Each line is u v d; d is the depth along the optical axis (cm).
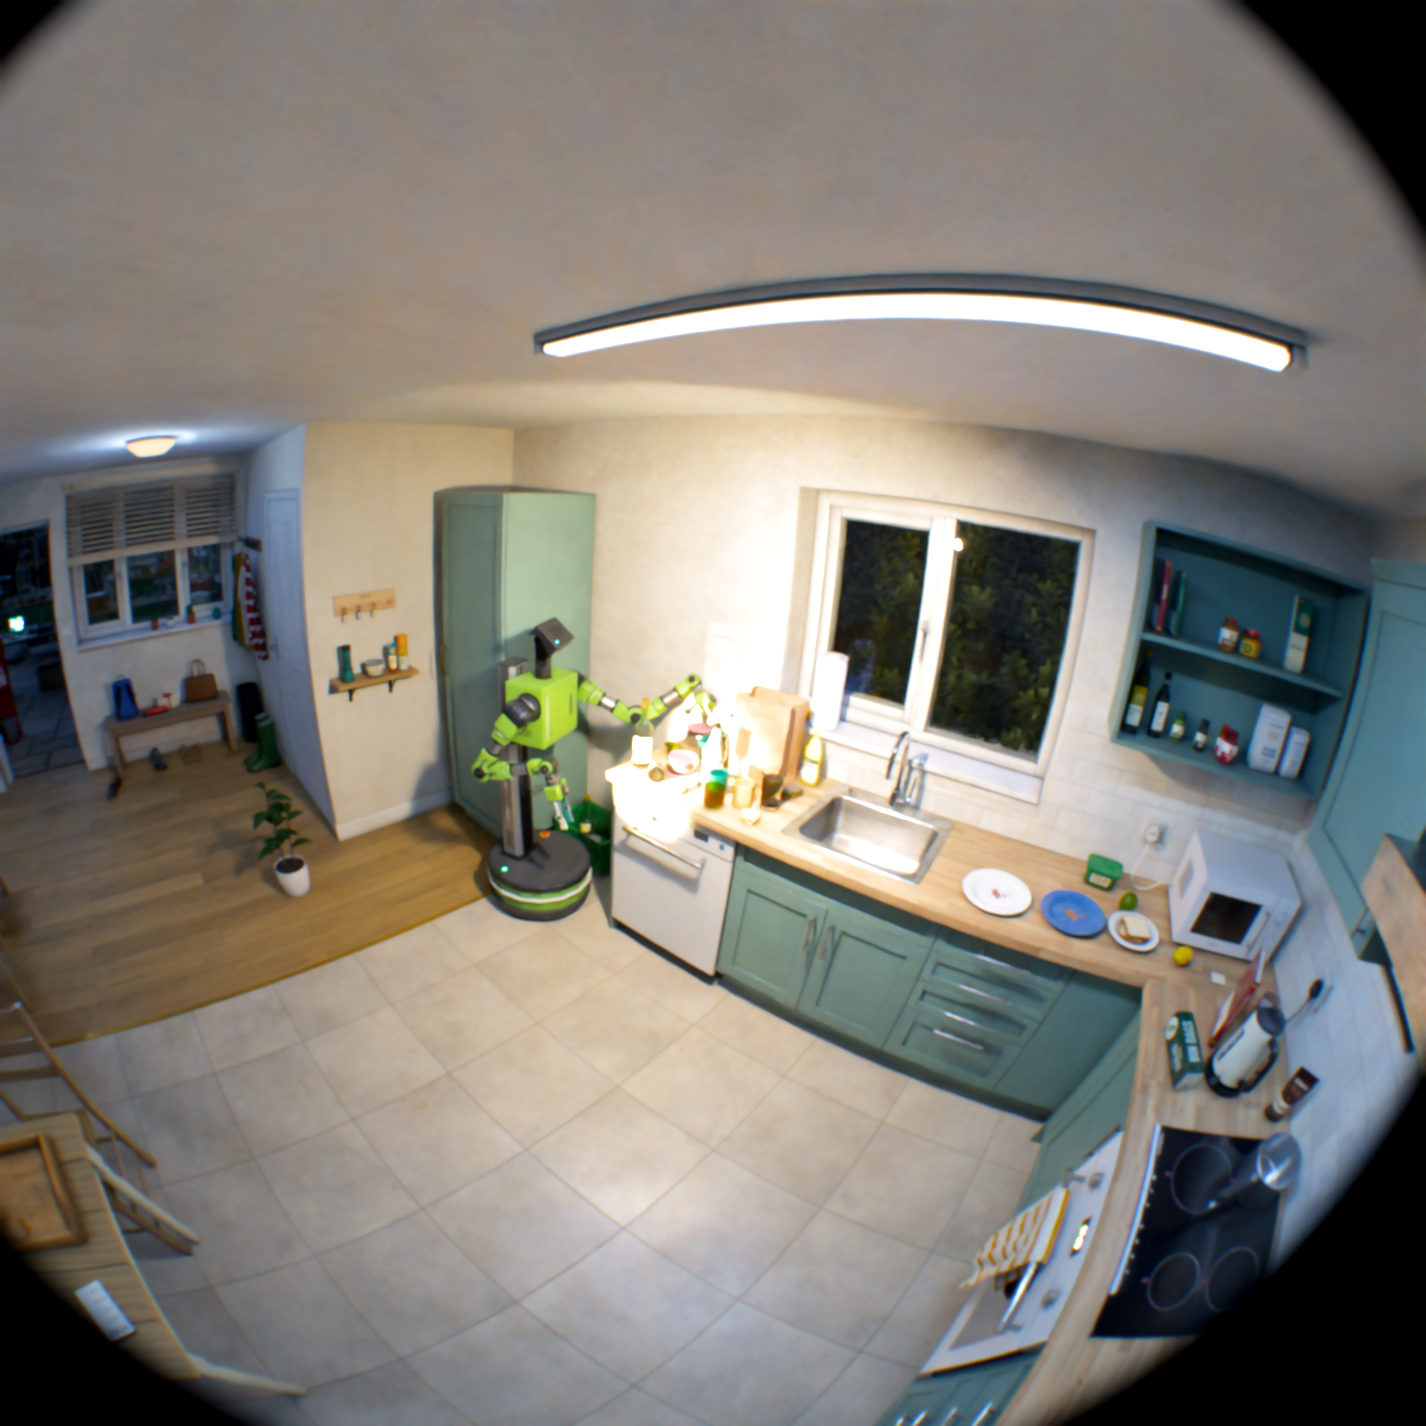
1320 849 58.1
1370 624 51.3
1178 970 98.9
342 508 270.9
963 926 143.9
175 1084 114.5
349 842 305.0
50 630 410.4
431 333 113.4
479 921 258.4
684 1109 161.8
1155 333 46.1
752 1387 46.7
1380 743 42.1
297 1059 152.5
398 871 287.2
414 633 322.5
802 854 183.0
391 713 320.6
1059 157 27.0
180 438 220.7
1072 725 166.1
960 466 180.9
